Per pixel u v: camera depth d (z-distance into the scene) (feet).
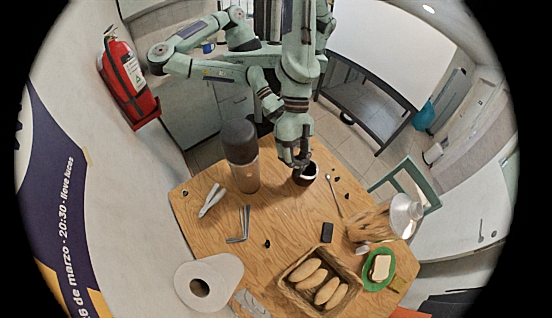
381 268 1.030
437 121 5.309
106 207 0.511
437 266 1.056
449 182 3.461
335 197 1.624
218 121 4.634
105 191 0.563
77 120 0.372
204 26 1.177
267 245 1.346
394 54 2.320
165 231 1.126
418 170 1.461
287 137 1.042
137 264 0.503
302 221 1.503
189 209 1.526
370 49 2.887
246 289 1.081
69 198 0.215
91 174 0.464
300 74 0.808
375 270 1.031
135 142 1.384
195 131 4.293
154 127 2.531
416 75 2.077
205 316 0.625
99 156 0.604
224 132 0.904
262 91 1.644
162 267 0.716
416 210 0.631
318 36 1.623
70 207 0.204
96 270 0.184
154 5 1.324
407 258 1.077
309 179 1.474
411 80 2.309
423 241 1.940
